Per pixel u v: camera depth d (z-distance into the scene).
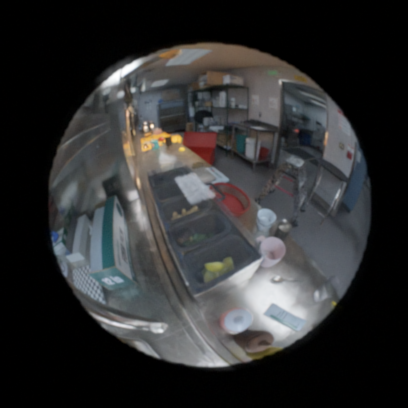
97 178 0.462
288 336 0.186
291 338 0.170
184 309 0.288
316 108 3.555
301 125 4.214
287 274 0.388
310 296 0.292
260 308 0.311
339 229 1.446
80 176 0.396
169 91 4.229
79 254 0.326
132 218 0.542
